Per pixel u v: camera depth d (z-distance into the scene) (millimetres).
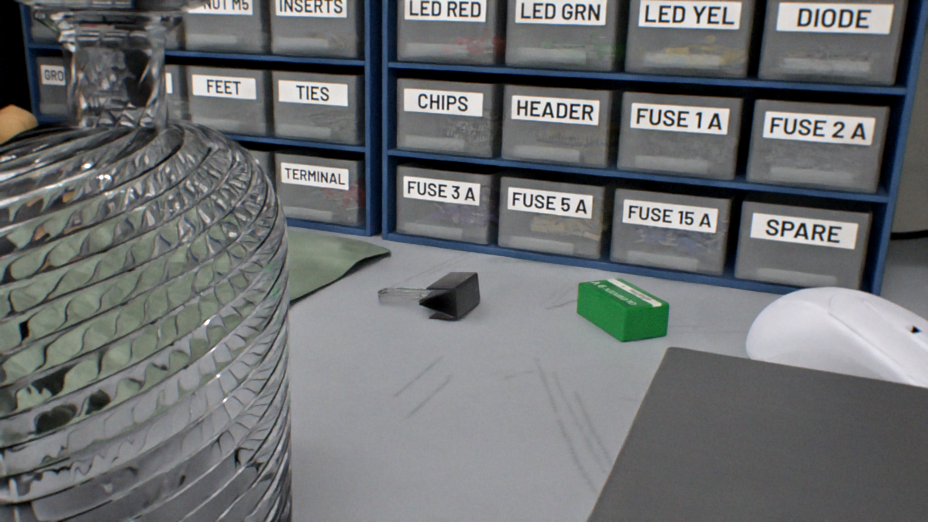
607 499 213
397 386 346
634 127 490
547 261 532
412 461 288
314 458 288
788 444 244
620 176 502
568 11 488
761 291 486
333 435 304
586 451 298
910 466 234
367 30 543
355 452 293
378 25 552
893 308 360
